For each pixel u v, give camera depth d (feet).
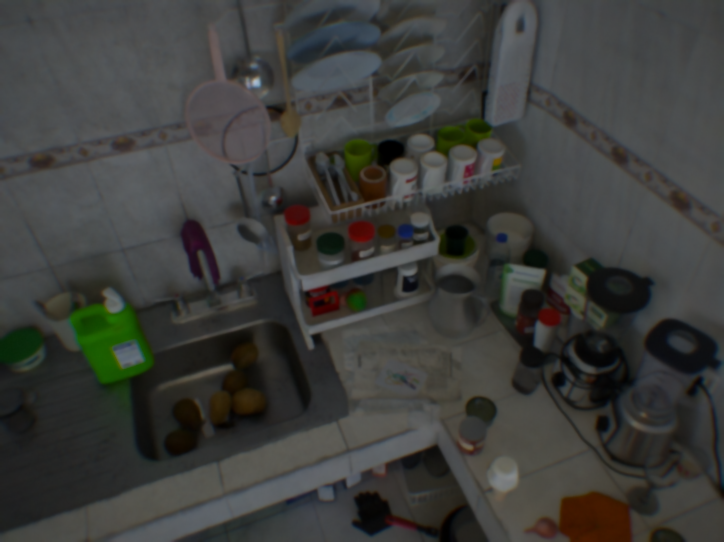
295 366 5.877
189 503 4.547
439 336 5.720
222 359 6.041
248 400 5.564
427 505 7.233
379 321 5.892
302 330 5.723
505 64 5.229
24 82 4.407
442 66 5.607
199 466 4.778
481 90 5.943
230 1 4.568
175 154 5.204
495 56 5.102
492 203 6.588
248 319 5.954
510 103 5.357
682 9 3.701
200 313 5.983
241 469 4.746
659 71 4.005
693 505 4.401
